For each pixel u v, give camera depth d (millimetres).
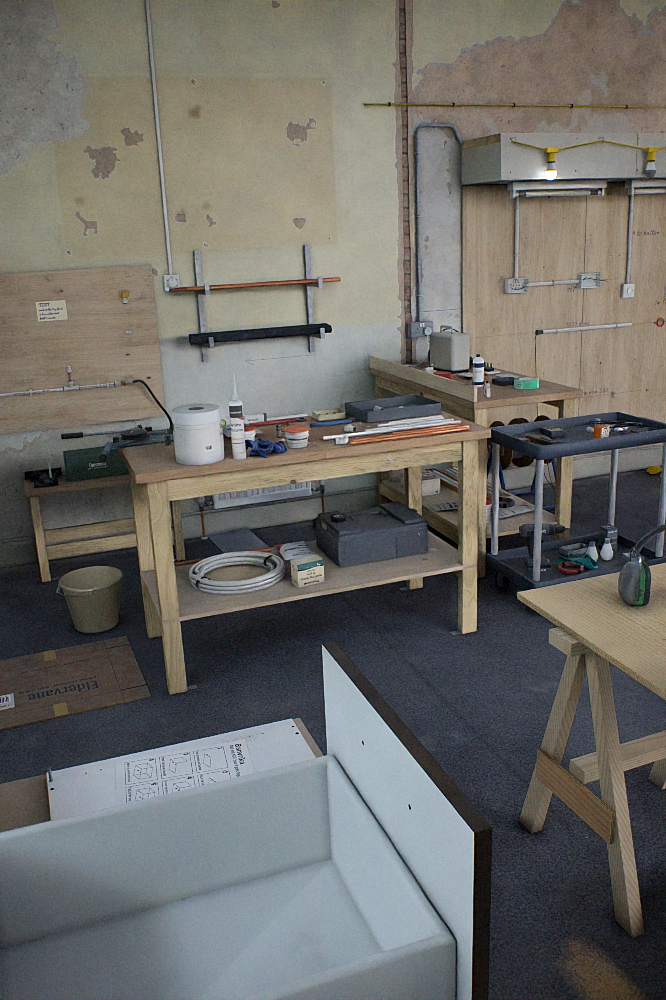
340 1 4605
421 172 5006
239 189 4690
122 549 4975
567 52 5110
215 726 3136
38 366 4566
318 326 4858
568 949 2092
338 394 5196
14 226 4366
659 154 4988
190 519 5072
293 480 3314
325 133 4764
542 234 5349
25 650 3787
